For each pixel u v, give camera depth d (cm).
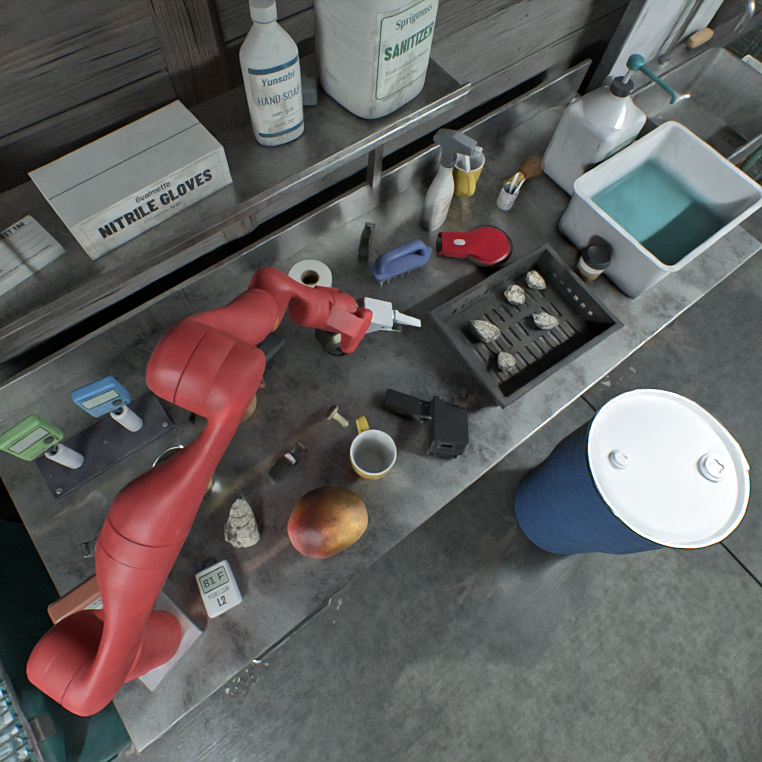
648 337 122.1
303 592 96.7
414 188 136.3
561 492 143.3
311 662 167.3
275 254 121.4
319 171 75.4
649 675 170.7
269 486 104.0
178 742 157.2
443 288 124.6
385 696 164.6
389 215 132.4
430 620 173.9
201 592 93.8
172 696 89.2
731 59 162.1
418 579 178.7
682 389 212.4
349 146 75.4
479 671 168.7
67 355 103.4
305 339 117.3
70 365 106.3
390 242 129.1
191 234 69.0
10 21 64.7
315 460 106.6
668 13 141.8
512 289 122.4
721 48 162.5
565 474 140.4
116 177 64.6
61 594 94.5
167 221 70.3
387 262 117.5
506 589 178.9
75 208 62.4
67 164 65.0
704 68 168.4
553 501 149.1
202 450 53.7
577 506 136.7
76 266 66.8
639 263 116.9
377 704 163.7
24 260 64.8
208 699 161.9
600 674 170.1
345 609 173.9
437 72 84.6
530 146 144.4
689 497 124.2
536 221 134.0
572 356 111.2
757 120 165.0
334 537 90.5
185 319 54.0
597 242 123.8
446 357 117.3
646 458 127.7
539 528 169.9
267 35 62.5
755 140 147.2
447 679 167.3
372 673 166.9
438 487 105.7
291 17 88.7
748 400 212.0
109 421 106.4
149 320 111.1
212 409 52.1
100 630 64.4
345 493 94.9
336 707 162.8
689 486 125.3
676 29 153.0
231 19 82.1
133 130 67.8
